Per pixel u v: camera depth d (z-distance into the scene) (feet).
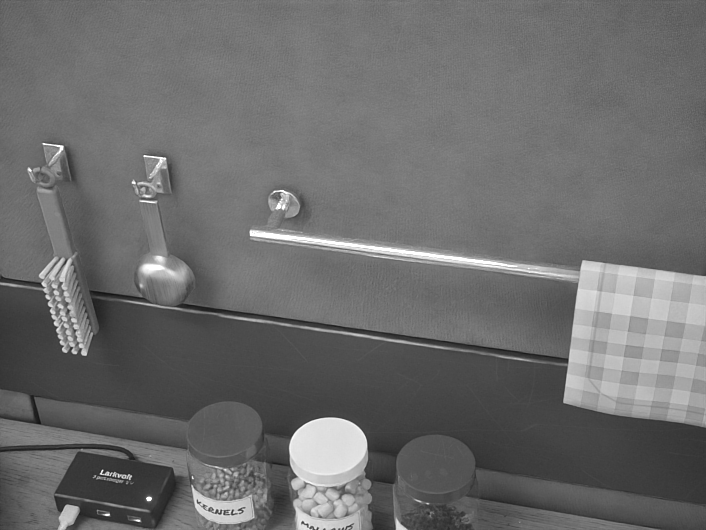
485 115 3.504
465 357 4.060
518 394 4.101
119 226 4.095
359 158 3.697
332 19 3.437
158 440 4.705
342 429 4.128
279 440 4.539
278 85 3.611
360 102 3.578
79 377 4.582
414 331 4.059
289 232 3.690
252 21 3.503
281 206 3.795
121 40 3.649
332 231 3.890
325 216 3.861
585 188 3.569
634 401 3.661
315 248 3.678
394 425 4.332
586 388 3.682
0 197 4.146
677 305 3.441
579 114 3.429
